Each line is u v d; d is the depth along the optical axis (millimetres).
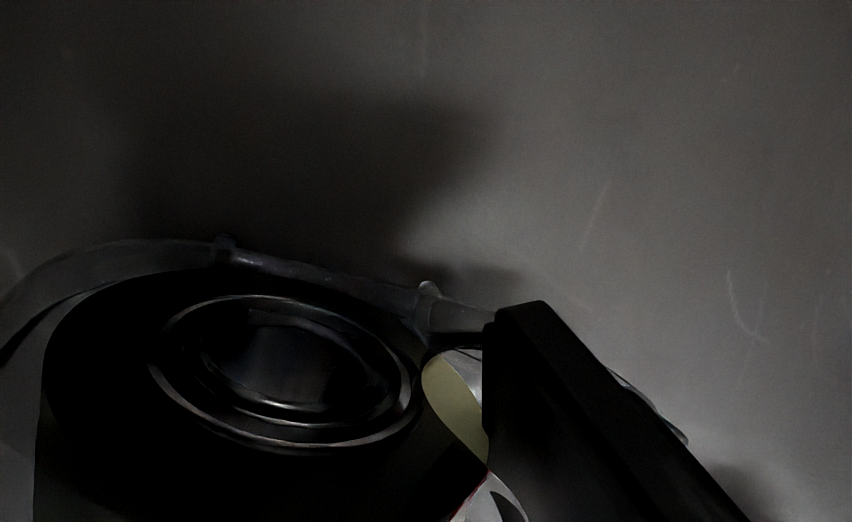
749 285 131
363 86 95
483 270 114
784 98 114
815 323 142
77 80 85
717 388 142
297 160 98
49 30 82
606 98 106
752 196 122
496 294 117
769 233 127
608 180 112
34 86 84
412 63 96
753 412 149
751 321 136
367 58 94
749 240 126
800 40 109
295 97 94
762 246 128
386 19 92
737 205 122
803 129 118
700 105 110
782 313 137
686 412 143
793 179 122
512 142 105
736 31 106
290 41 90
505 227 111
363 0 90
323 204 102
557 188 111
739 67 109
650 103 108
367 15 91
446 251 111
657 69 105
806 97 115
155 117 90
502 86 101
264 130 95
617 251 119
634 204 116
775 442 157
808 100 115
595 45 101
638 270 122
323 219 103
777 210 125
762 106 113
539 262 116
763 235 126
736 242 125
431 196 106
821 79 114
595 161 110
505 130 104
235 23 87
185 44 87
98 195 93
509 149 105
